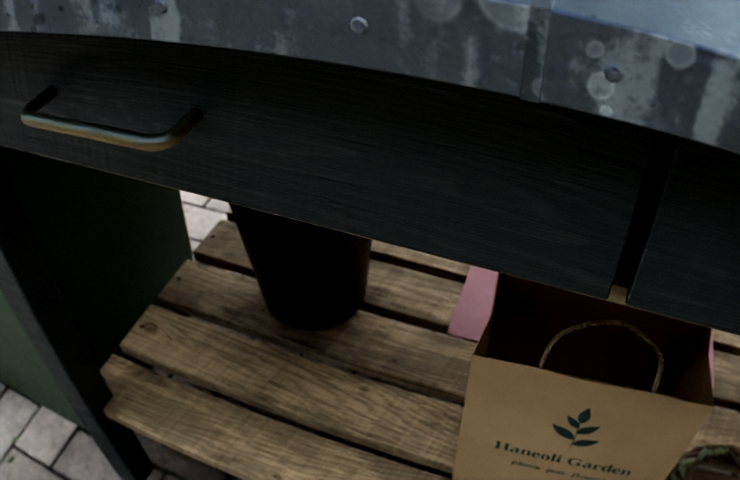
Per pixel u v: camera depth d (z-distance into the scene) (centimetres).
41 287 71.3
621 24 21.1
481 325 98.5
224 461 82.8
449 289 104.7
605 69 22.4
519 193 32.8
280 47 27.3
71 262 93.2
